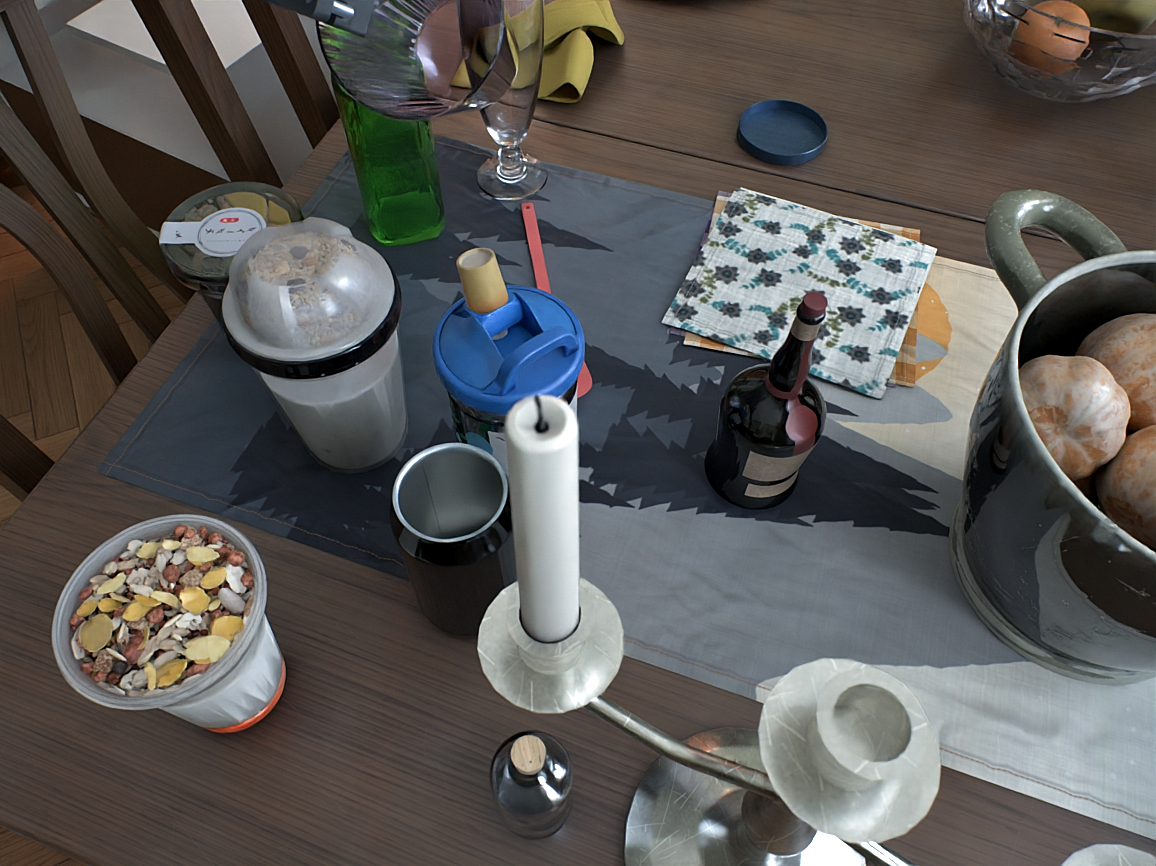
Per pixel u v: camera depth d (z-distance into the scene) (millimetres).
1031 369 448
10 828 455
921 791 273
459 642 512
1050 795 466
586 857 448
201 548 413
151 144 1384
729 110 801
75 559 541
